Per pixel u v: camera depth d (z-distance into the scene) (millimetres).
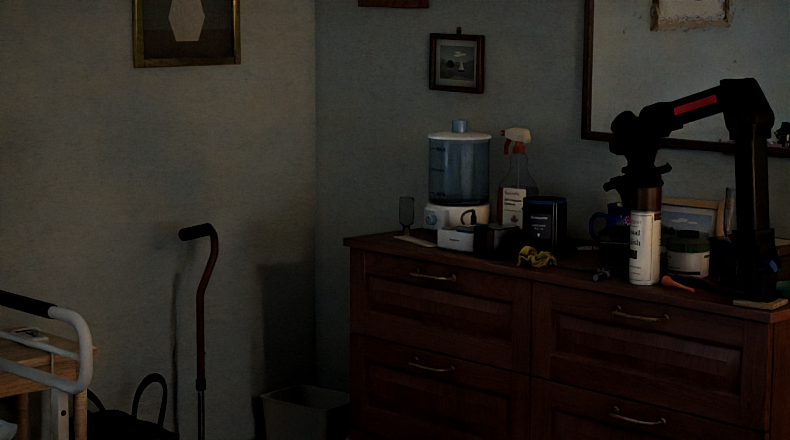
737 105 3222
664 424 3426
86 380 3172
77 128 4348
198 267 4676
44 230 4314
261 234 4822
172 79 4540
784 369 3266
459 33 4419
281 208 4864
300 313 4963
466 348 3854
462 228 3948
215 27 4613
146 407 4607
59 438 3255
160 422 4306
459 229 3910
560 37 4155
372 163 4741
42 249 4317
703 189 3868
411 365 3942
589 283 3531
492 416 3813
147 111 4495
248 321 4826
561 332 3627
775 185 3718
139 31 4422
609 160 4073
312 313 4997
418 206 4612
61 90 4302
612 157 4065
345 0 4759
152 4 4459
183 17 4534
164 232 4580
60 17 4276
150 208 4538
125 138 4456
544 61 4203
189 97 4587
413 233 4214
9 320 4274
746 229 3251
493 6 4319
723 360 3303
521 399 3735
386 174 4700
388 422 4090
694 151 3876
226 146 4696
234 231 4751
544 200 3892
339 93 4820
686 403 3382
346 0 4756
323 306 4973
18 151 4235
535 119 4246
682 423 3395
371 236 4158
